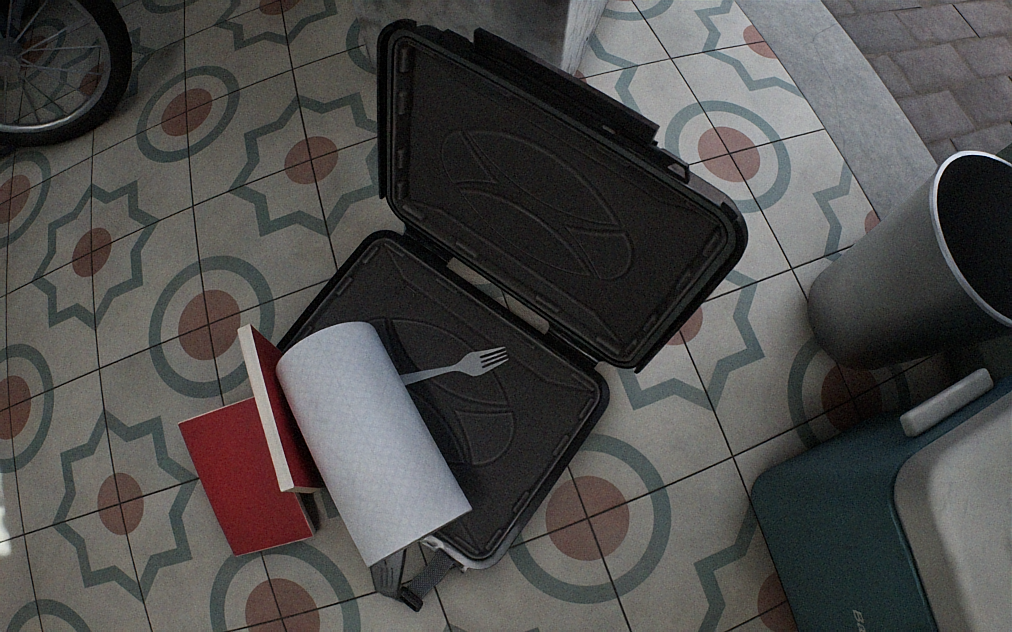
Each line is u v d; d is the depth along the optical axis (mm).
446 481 509
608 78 787
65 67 807
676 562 595
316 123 756
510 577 588
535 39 624
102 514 587
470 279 689
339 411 496
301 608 569
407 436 508
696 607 579
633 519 609
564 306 623
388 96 521
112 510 590
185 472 610
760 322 680
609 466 626
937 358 670
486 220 601
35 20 852
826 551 457
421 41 444
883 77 819
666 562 595
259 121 758
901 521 336
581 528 605
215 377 646
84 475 601
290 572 581
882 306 522
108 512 589
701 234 444
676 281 499
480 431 618
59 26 843
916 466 328
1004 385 396
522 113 460
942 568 297
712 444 635
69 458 606
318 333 523
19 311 664
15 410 621
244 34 814
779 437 637
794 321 681
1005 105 821
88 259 690
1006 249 494
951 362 668
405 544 458
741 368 662
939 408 398
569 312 624
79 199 720
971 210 512
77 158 744
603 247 522
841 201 737
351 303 662
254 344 516
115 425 622
